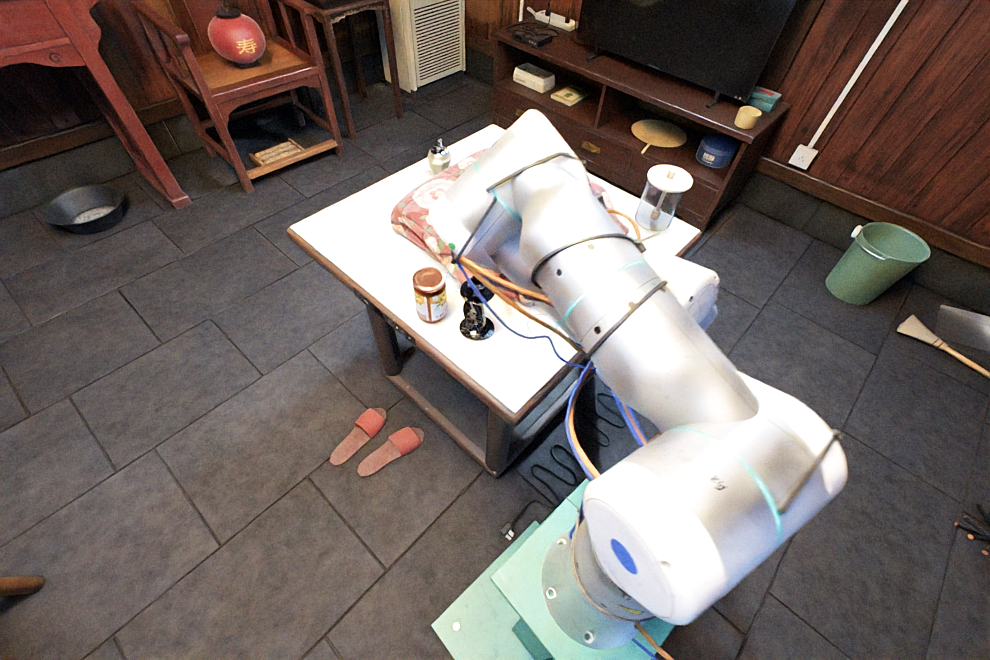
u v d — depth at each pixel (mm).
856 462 1641
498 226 537
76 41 1752
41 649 1221
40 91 2079
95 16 2056
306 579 1336
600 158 2519
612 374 431
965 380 1888
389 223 1200
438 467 1558
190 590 1309
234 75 2179
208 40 2294
